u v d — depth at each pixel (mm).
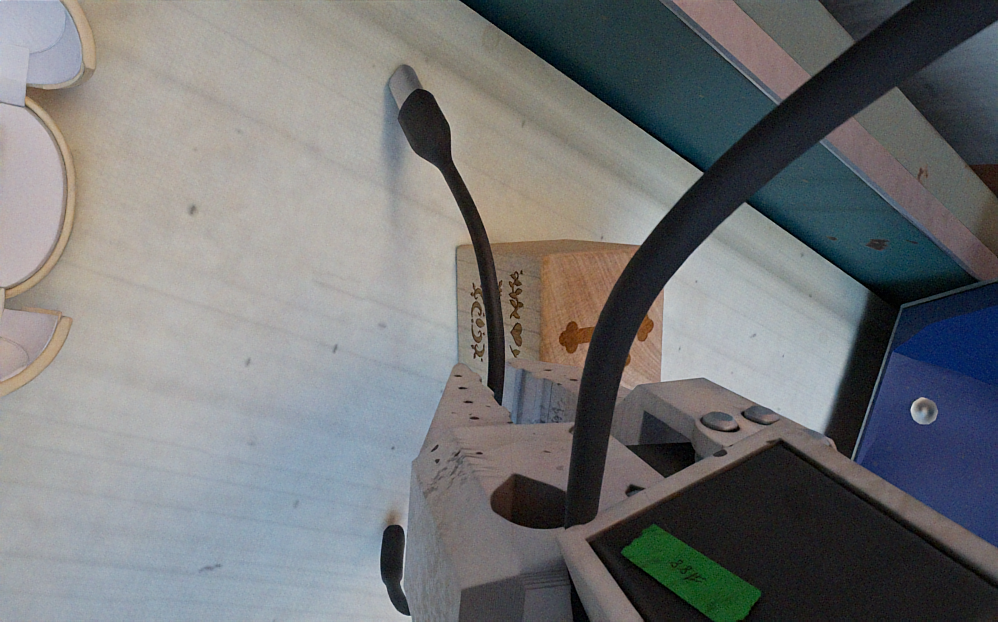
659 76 231
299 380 210
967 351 333
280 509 213
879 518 62
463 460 102
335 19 200
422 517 103
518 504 99
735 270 312
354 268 214
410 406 232
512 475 98
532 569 78
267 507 210
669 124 266
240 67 188
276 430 208
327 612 227
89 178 173
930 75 1859
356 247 214
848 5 1702
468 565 84
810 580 59
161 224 183
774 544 64
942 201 283
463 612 82
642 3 193
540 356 196
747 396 330
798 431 76
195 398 195
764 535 65
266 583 214
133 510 190
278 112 195
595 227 264
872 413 346
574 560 70
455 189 179
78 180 172
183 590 200
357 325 218
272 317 203
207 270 191
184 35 180
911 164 267
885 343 391
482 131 232
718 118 246
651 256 53
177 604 200
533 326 197
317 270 208
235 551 207
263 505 210
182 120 182
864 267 352
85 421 180
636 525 72
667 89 238
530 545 81
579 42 228
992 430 341
